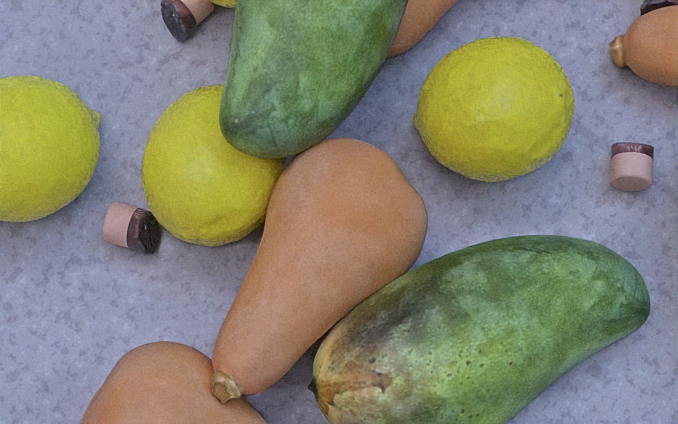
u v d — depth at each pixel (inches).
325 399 25.81
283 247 25.34
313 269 25.22
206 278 27.82
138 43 28.46
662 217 27.98
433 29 28.50
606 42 28.47
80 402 27.49
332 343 25.74
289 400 27.50
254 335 25.00
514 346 25.70
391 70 28.39
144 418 24.81
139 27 28.51
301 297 25.19
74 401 27.50
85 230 27.95
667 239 27.92
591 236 27.93
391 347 25.28
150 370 25.11
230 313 25.37
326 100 25.40
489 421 26.15
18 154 25.64
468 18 28.53
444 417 25.66
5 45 28.46
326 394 25.73
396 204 25.57
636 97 28.31
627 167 27.30
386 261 25.73
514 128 25.81
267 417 27.45
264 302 25.13
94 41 28.47
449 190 28.06
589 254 26.30
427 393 25.41
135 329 27.69
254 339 24.99
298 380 27.55
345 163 25.43
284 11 24.99
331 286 25.38
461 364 25.44
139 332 27.68
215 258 27.87
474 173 26.71
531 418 27.45
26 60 28.42
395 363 25.28
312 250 25.22
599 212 28.00
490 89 25.72
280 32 25.00
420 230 26.04
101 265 27.86
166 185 25.96
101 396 25.37
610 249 26.75
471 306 25.47
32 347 27.64
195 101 26.24
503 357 25.66
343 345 25.55
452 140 26.27
